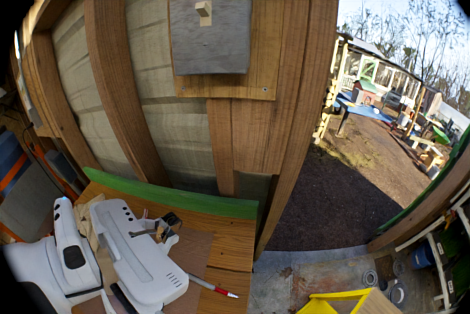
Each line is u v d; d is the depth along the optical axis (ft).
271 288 2.403
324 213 3.926
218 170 0.971
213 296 0.695
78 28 0.480
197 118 1.120
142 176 1.163
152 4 0.515
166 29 0.653
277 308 2.023
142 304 0.263
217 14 0.279
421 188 4.230
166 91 0.949
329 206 4.108
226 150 0.853
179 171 1.522
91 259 0.263
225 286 0.760
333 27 0.381
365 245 2.914
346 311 1.661
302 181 4.946
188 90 0.589
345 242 3.132
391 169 5.415
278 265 2.832
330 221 3.697
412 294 1.199
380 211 3.725
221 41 0.332
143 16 0.565
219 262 0.899
